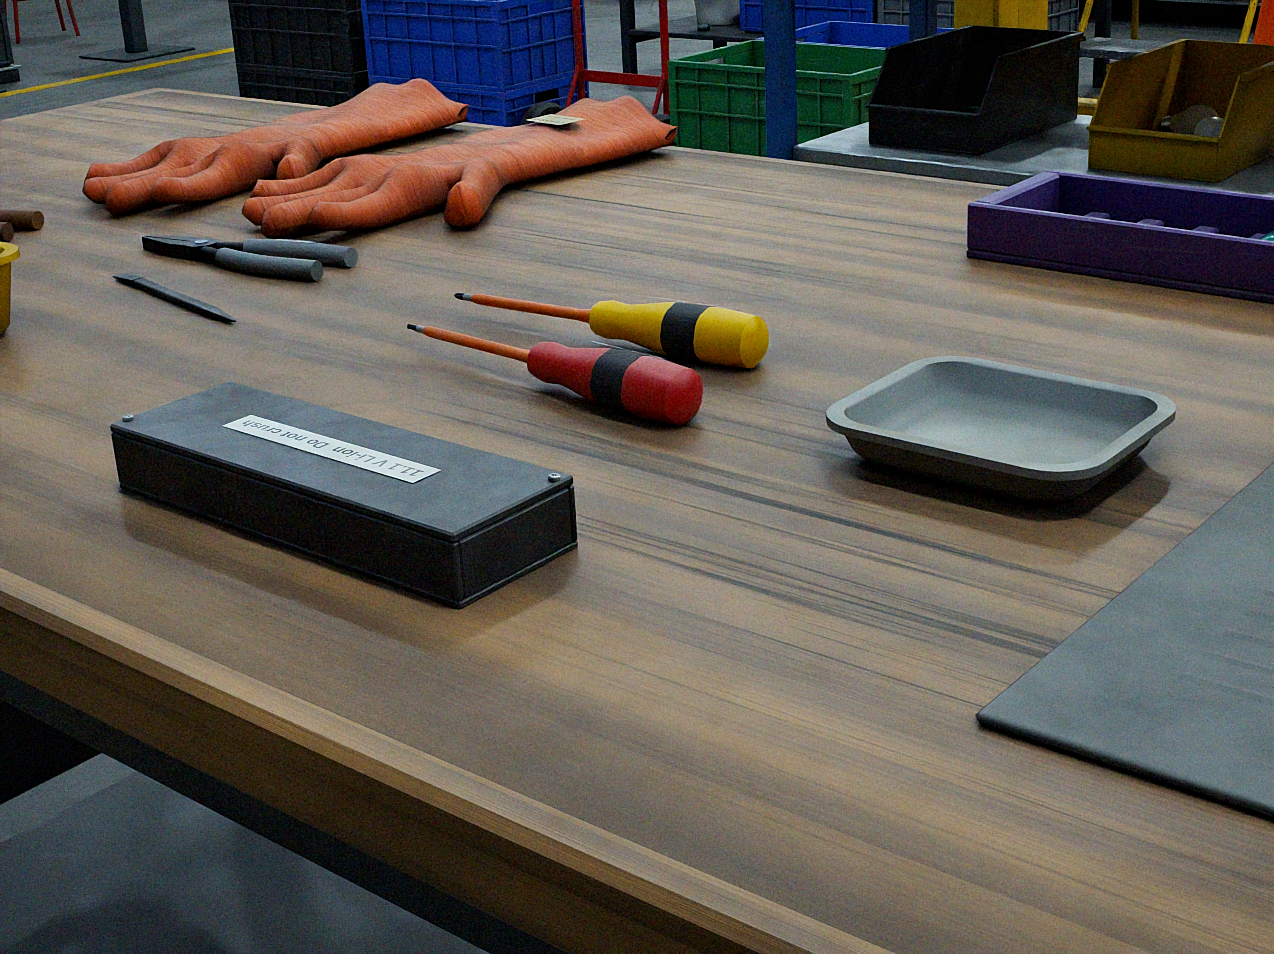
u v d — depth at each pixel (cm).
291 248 113.9
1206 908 46.7
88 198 135.5
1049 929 46.3
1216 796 51.2
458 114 151.8
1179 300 97.2
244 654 63.3
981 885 48.3
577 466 78.6
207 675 61.9
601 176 133.1
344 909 165.6
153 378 93.3
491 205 126.1
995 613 63.4
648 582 67.2
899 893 48.1
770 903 48.0
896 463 75.3
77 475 80.6
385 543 67.4
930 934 46.4
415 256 113.9
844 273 105.3
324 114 148.5
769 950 46.6
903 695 58.2
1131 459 76.1
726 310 89.8
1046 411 79.9
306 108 167.3
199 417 77.8
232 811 72.4
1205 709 55.4
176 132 159.4
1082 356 89.1
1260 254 95.3
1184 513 70.6
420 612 65.8
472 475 69.8
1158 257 99.2
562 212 123.0
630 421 83.6
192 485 74.8
